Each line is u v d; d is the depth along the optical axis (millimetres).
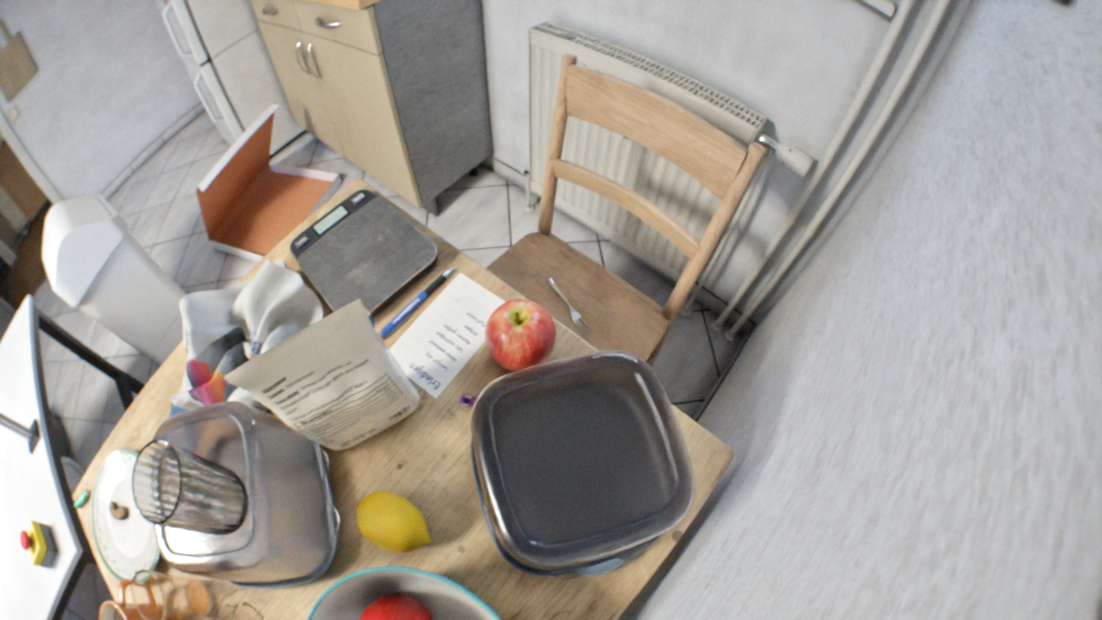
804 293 818
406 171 1323
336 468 456
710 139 615
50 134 1089
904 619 102
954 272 222
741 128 790
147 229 1595
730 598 263
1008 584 63
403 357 524
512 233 1562
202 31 1043
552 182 885
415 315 552
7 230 1463
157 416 461
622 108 691
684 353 1365
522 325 470
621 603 401
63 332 743
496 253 1520
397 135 1183
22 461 391
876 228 506
